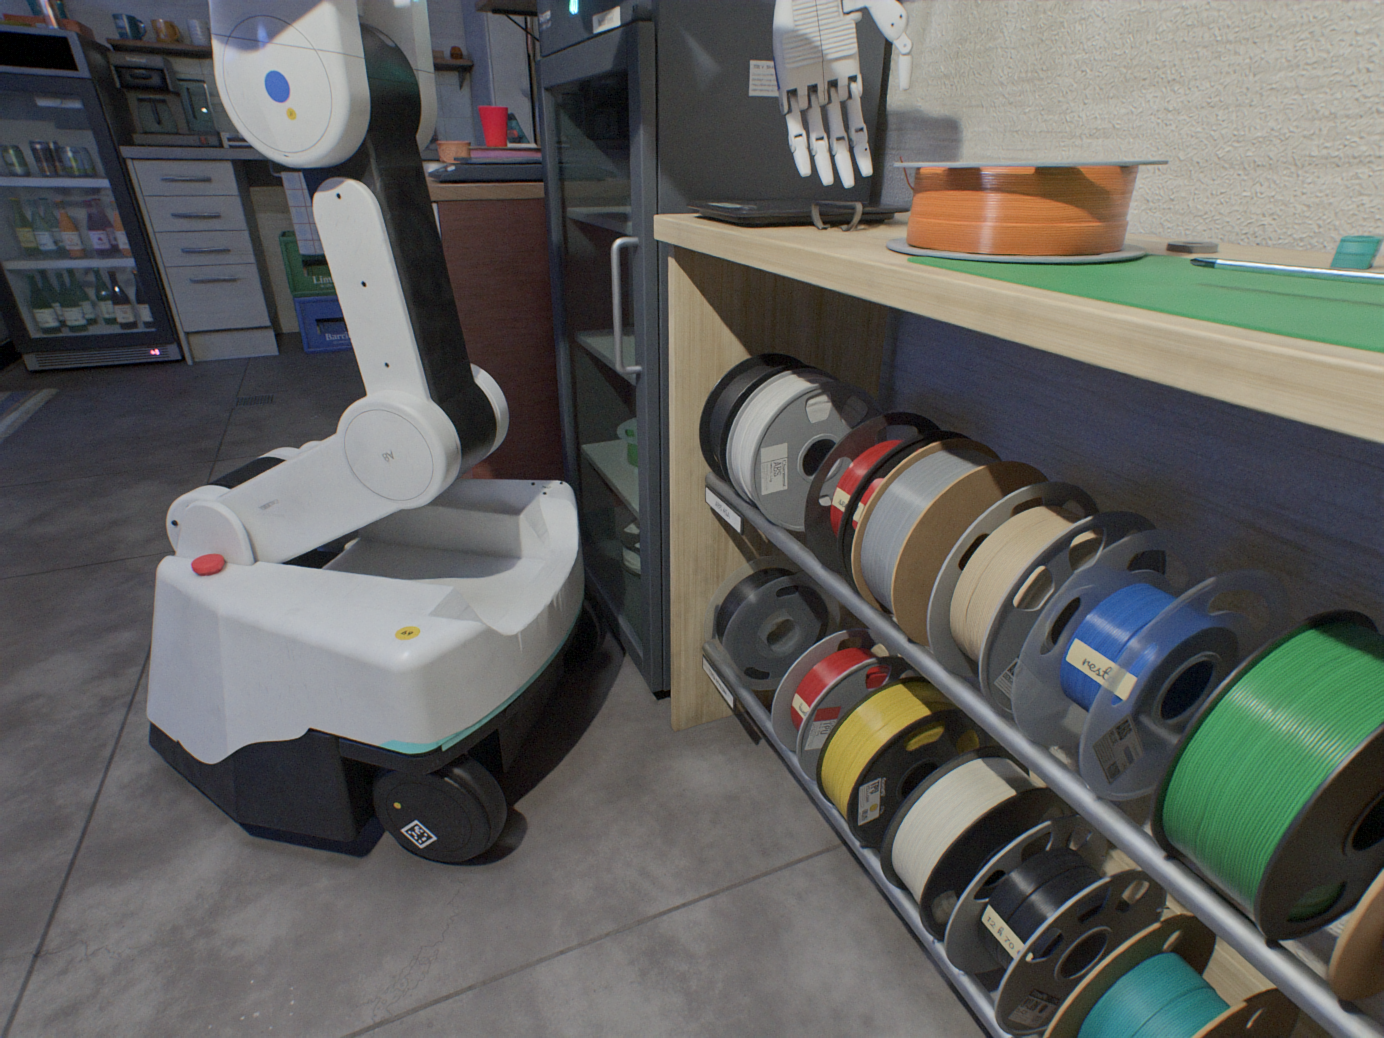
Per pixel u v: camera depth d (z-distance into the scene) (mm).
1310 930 485
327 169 879
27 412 2852
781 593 1104
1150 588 573
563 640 1163
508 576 1203
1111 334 403
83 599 1693
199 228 3303
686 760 1252
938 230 591
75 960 953
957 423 1079
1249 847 430
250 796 1049
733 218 823
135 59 3128
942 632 665
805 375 956
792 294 1060
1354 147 617
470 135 4050
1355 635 454
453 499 1278
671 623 1228
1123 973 615
